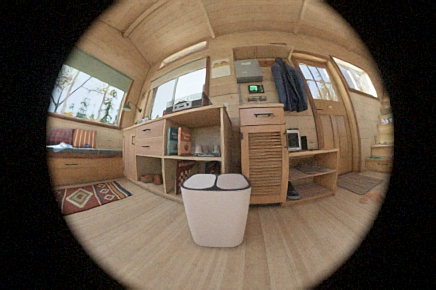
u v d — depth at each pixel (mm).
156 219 397
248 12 722
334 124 711
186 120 813
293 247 177
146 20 635
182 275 109
